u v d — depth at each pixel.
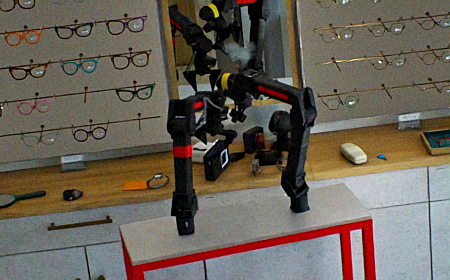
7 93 4.540
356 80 4.647
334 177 4.391
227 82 4.102
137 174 4.538
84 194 4.407
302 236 3.999
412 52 4.551
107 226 4.414
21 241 4.405
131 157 4.710
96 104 4.588
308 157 4.529
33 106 4.568
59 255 4.439
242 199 4.423
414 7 4.561
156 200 4.361
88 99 4.577
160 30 4.503
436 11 4.574
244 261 4.518
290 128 4.593
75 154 4.654
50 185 4.521
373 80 4.654
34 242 4.411
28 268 4.447
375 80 4.655
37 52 4.492
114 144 4.654
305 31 4.556
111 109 4.601
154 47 4.526
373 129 4.736
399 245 4.552
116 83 4.564
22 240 4.404
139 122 4.526
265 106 4.707
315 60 4.603
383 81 4.659
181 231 4.026
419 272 4.603
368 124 4.774
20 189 4.513
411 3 4.554
